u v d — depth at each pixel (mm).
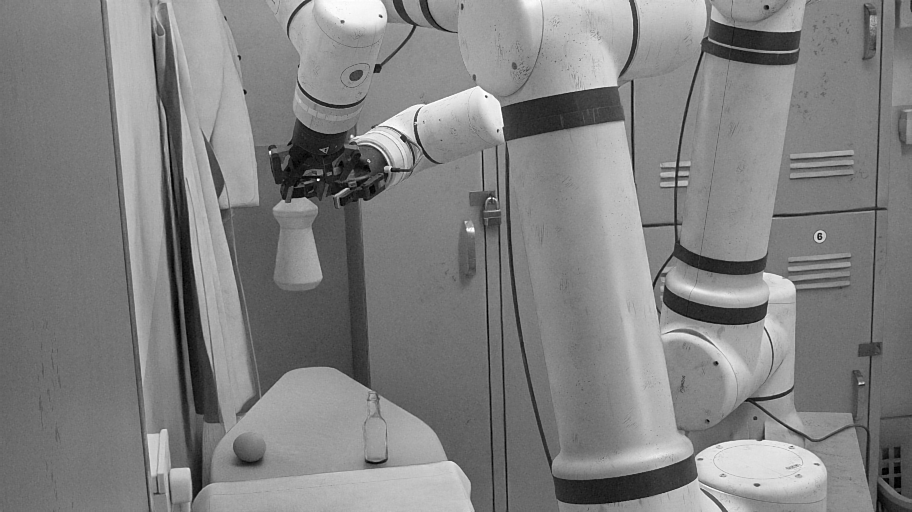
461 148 2448
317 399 2581
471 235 3277
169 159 3420
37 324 705
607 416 1620
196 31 3316
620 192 1626
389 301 3322
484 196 3293
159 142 2998
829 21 3320
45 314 737
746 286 2247
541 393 3432
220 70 3337
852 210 3460
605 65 1630
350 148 2217
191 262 3106
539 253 1639
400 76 3203
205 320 3023
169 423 2587
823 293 3480
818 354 3517
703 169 2209
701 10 1705
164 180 3094
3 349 600
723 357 2242
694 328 2255
